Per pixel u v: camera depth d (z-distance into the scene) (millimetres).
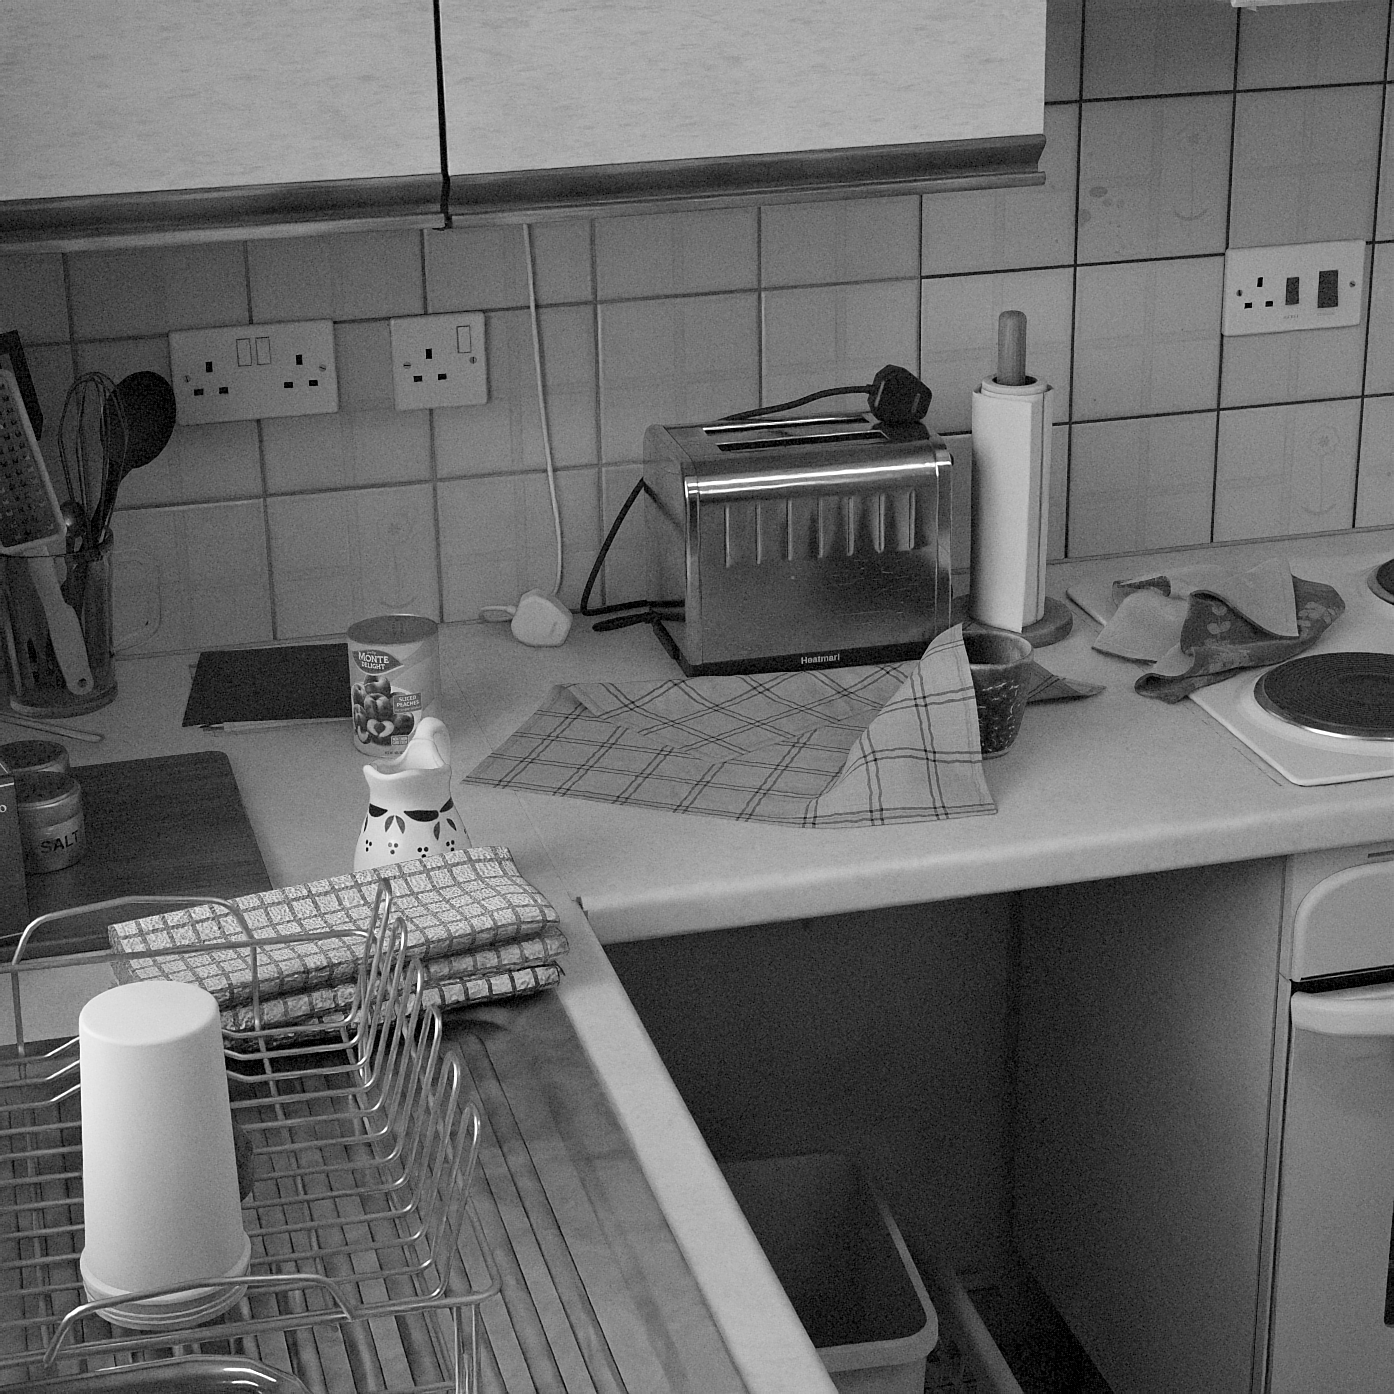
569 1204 1684
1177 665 2455
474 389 2558
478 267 2529
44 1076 1843
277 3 2107
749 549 2441
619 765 2310
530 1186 1698
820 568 2463
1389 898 2265
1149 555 2801
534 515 2625
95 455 2498
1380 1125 2352
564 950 1927
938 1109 2979
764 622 2468
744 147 2239
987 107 2280
